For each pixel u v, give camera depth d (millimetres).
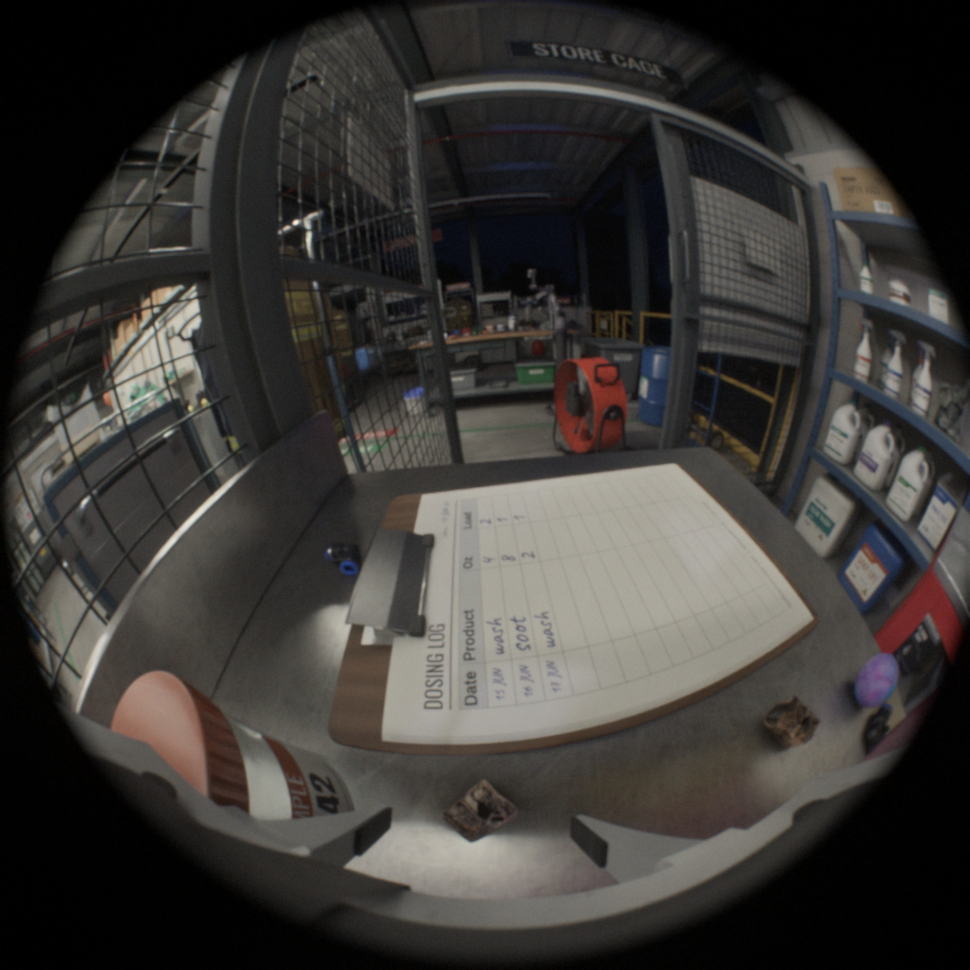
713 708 92
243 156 82
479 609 169
